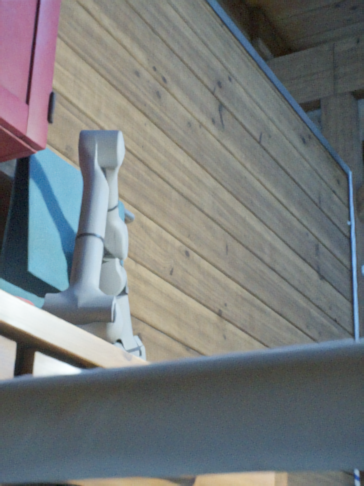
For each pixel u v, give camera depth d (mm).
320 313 3285
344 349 108
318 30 4453
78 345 1101
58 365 1086
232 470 115
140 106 2343
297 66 4205
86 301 1376
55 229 1750
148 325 2209
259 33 4241
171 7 2592
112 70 2245
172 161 2452
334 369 106
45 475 128
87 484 1100
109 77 2227
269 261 2943
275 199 3078
